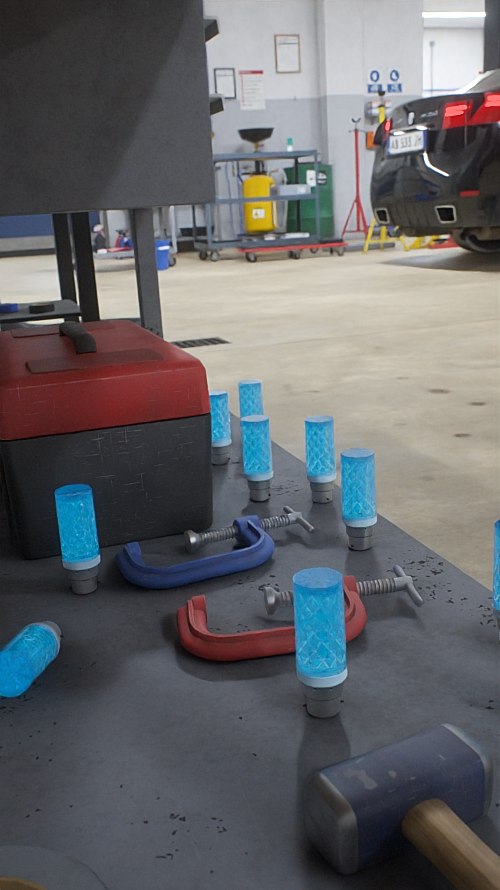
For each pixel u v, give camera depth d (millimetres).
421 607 702
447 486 1476
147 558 835
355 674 609
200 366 854
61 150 1207
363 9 10149
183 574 760
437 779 440
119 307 4576
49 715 583
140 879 436
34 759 537
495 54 7211
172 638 676
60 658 657
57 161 1209
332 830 425
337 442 1784
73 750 544
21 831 476
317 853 446
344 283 5120
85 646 673
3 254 11088
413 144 5533
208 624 695
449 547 1223
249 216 9796
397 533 858
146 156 1245
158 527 878
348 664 623
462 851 404
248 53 9850
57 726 570
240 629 684
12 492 824
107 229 9807
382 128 6229
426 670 609
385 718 556
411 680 598
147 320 1807
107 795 500
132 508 863
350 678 605
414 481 1512
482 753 455
